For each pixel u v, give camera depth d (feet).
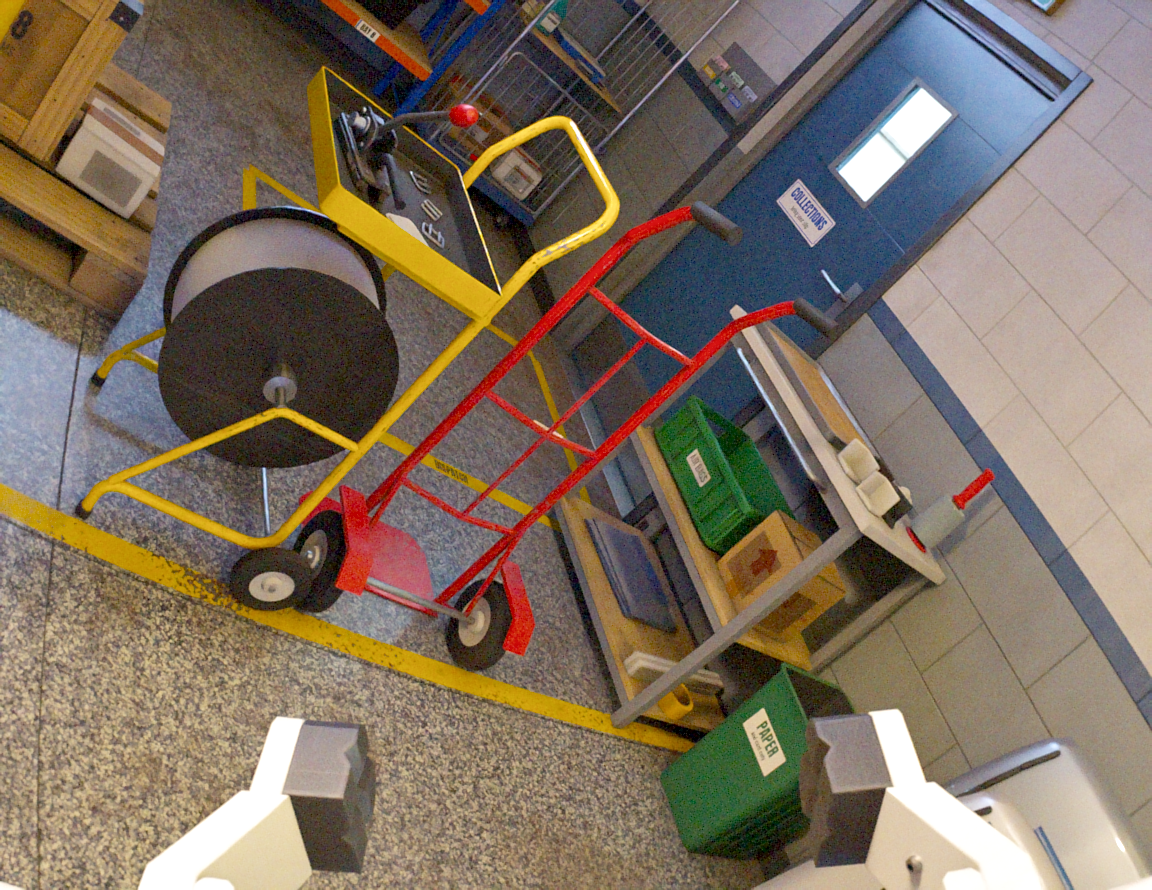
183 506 5.867
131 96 7.832
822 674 8.487
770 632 8.015
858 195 11.146
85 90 6.046
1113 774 6.199
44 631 4.376
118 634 4.759
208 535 5.872
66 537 4.910
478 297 4.947
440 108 14.207
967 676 7.499
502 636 6.684
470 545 8.251
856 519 7.128
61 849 3.563
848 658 8.378
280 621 5.850
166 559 5.436
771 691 7.447
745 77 12.998
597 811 6.887
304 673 5.691
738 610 7.887
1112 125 8.677
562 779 6.870
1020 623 7.376
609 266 5.637
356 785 0.456
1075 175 8.788
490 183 14.235
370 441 5.400
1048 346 8.294
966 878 0.349
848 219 11.118
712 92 13.154
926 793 0.401
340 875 4.741
